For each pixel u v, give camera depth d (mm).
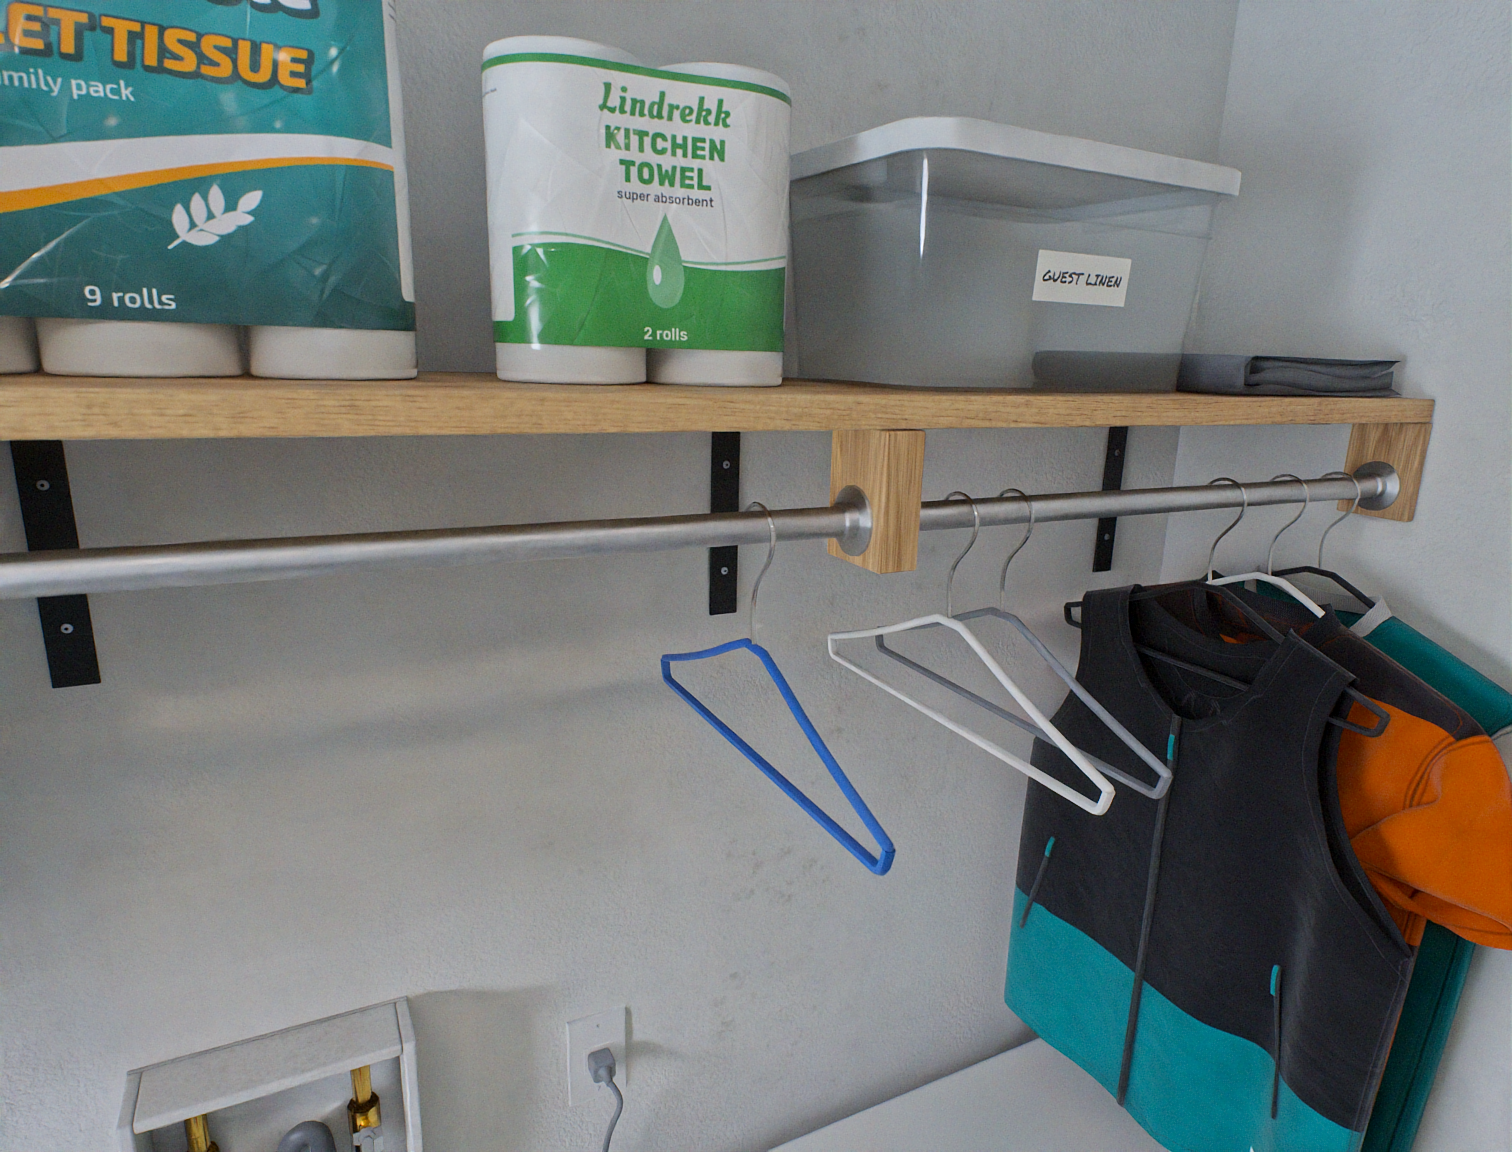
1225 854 956
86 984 821
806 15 919
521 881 995
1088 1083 1258
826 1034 1261
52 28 504
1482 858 845
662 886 1080
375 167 600
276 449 793
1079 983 1169
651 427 599
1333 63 1079
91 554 503
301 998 913
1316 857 878
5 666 740
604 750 1004
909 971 1309
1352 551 1109
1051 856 1184
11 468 713
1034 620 1261
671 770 1049
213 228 560
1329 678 851
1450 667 934
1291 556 1178
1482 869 846
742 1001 1178
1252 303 1195
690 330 692
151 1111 809
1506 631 973
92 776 786
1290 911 918
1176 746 997
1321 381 955
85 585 502
